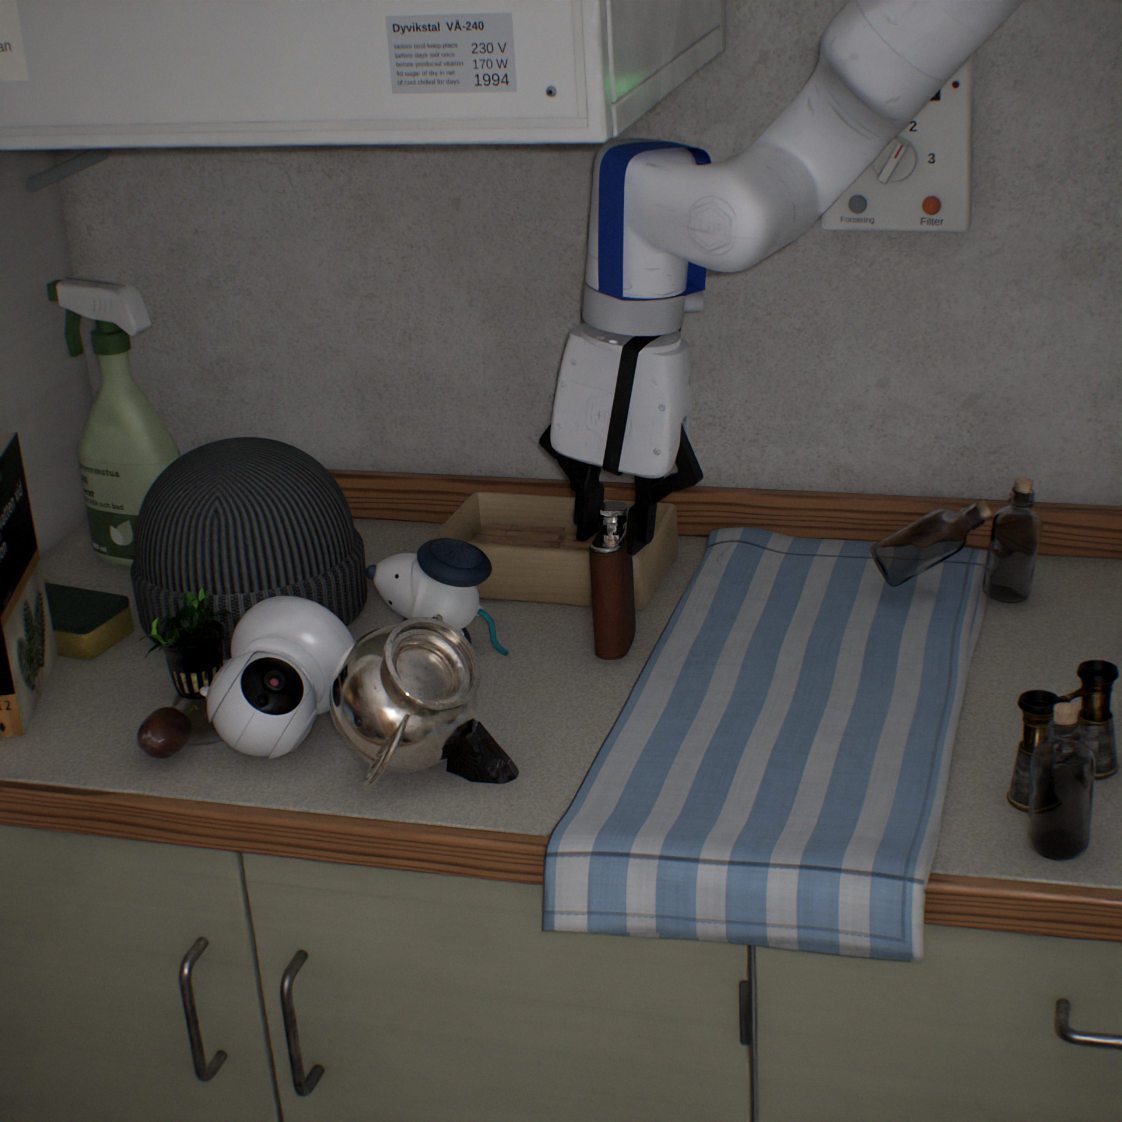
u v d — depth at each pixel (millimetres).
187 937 1406
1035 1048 1240
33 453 1757
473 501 1705
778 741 1361
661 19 1329
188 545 1521
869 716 1386
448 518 1783
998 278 1567
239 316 1777
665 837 1242
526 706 1441
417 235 1695
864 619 1536
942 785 1287
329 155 1687
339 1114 1436
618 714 1420
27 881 1429
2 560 1421
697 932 1220
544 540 1669
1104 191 1515
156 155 1734
